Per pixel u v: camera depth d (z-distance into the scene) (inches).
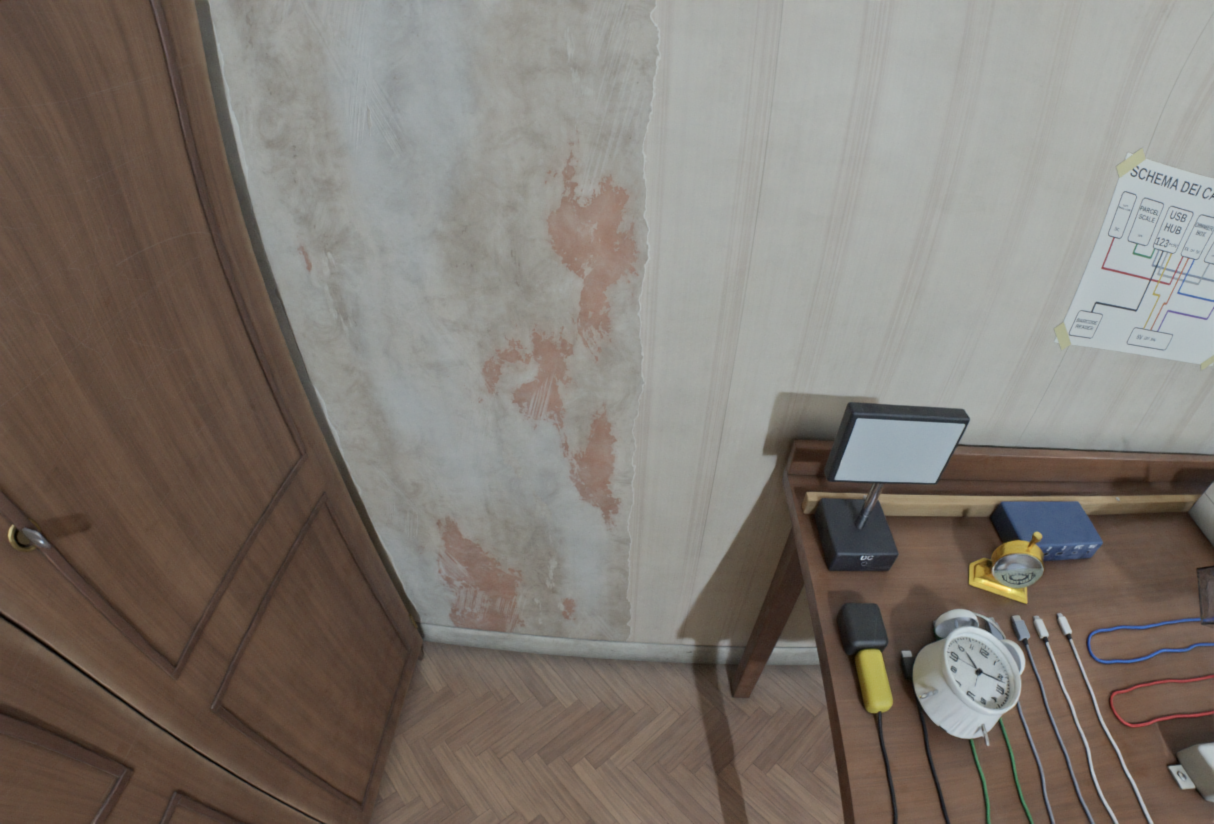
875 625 22.67
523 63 20.43
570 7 18.91
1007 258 24.13
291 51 19.71
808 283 26.16
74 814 12.79
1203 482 30.77
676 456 34.23
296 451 29.40
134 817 14.95
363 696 36.98
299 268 27.00
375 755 38.09
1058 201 21.80
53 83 11.65
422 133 22.42
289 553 28.55
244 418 24.63
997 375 28.68
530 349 29.71
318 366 31.27
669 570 42.25
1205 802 15.24
